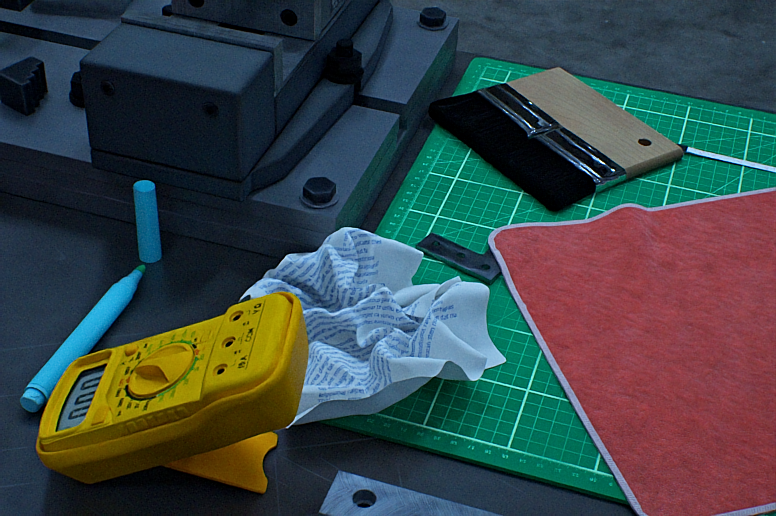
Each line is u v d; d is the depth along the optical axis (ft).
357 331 2.457
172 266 2.702
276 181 2.715
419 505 2.148
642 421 2.366
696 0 10.531
